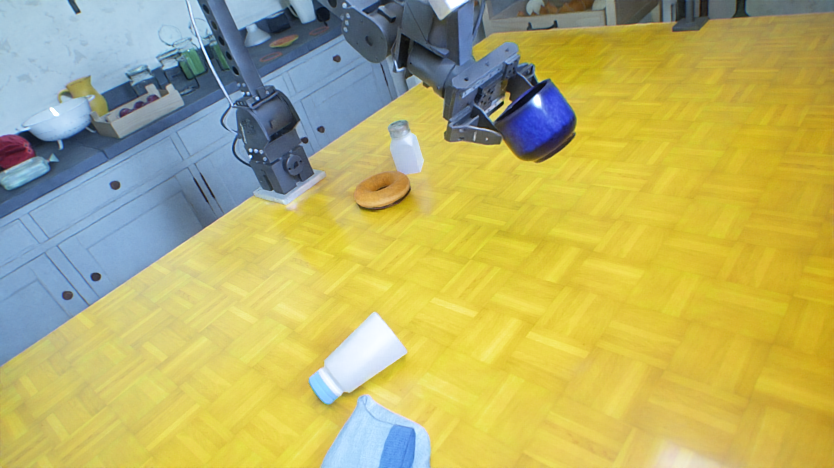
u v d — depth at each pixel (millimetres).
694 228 691
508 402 556
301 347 716
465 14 603
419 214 907
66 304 1875
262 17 2799
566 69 1247
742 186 732
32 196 1715
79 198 1839
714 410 488
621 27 1373
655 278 640
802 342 519
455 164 1017
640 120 957
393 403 597
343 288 797
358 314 738
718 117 893
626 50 1239
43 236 1784
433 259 793
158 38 2451
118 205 1935
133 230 1996
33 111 2164
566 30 1475
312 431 597
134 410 707
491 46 1546
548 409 537
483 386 582
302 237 954
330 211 1004
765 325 546
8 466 687
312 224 983
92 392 762
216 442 623
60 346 884
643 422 498
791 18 1130
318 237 938
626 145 902
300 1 2667
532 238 768
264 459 584
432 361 631
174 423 667
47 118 2084
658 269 650
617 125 966
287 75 2331
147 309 902
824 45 993
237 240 1013
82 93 2154
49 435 713
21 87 2120
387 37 683
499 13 2214
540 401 547
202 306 863
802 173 719
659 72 1096
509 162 966
